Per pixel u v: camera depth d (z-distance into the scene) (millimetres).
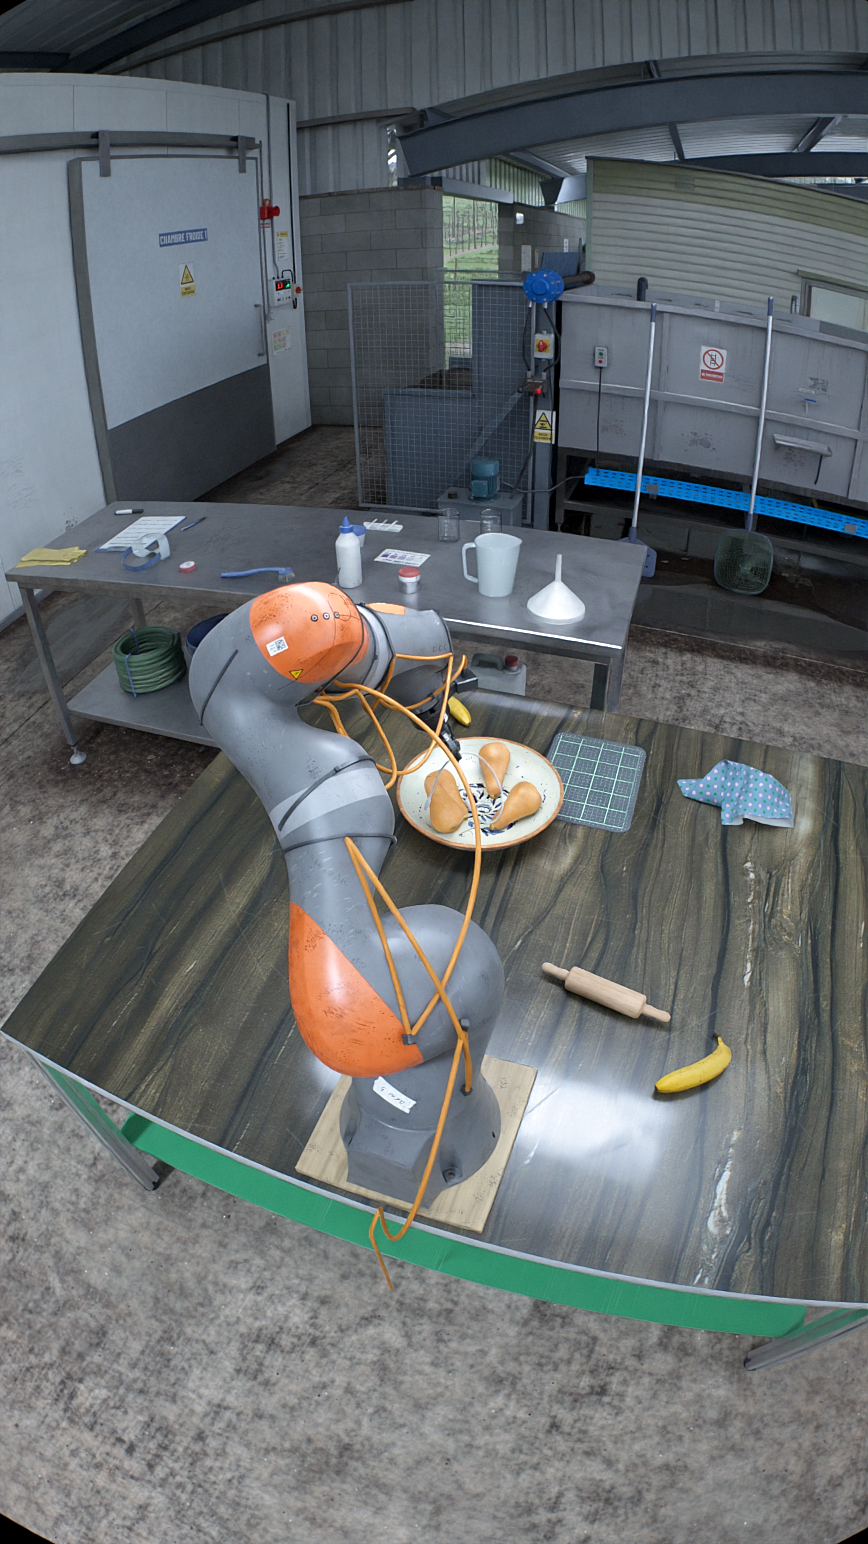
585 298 3705
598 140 7517
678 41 3970
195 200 4301
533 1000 1268
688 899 1431
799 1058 1138
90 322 3862
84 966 1308
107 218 3607
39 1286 1396
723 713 3244
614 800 1652
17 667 3687
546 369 3885
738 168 8489
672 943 1350
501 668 2630
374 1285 1505
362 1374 1319
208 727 904
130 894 1453
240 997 1272
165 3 4463
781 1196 949
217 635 881
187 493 5401
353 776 842
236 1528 957
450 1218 953
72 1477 983
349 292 3979
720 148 8596
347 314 6386
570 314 3826
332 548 2419
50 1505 898
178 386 4921
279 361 6293
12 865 2566
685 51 4036
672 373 3854
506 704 1938
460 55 4608
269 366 5972
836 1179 955
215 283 4903
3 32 3653
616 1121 1082
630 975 1300
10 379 3534
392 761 1068
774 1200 945
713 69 4289
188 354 4906
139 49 4864
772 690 3387
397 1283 1510
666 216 5876
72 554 2509
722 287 6163
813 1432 1078
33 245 3259
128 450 4620
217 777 1733
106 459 4474
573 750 1788
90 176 3297
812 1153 998
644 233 6068
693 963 1312
